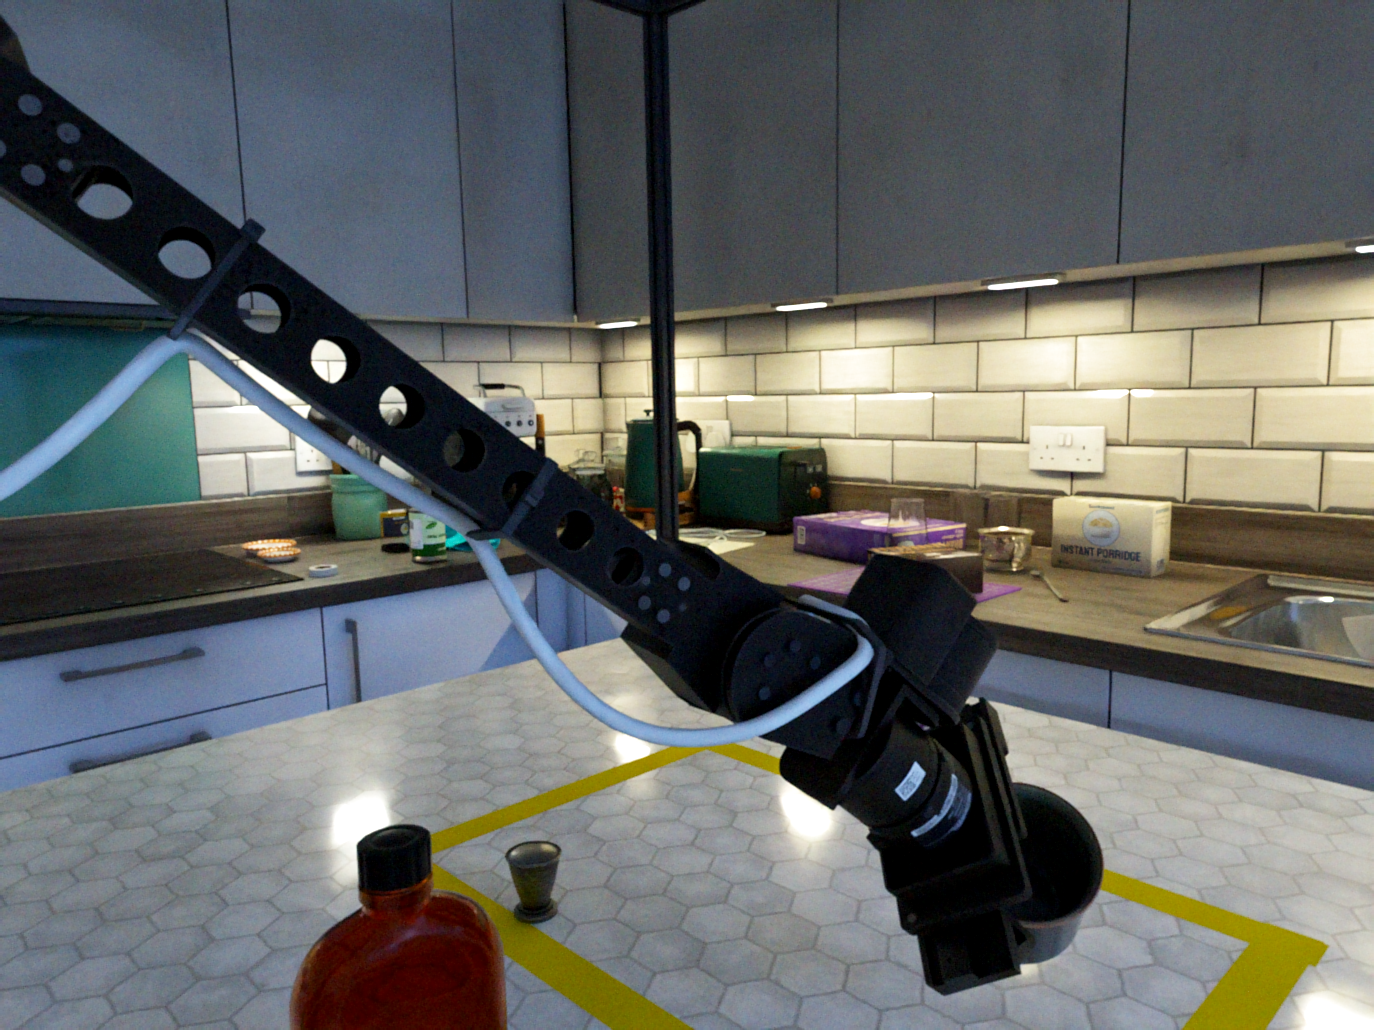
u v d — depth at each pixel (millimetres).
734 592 418
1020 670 1335
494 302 2149
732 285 1931
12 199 296
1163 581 1577
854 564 1782
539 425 2500
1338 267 1522
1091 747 1088
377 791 1007
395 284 1986
